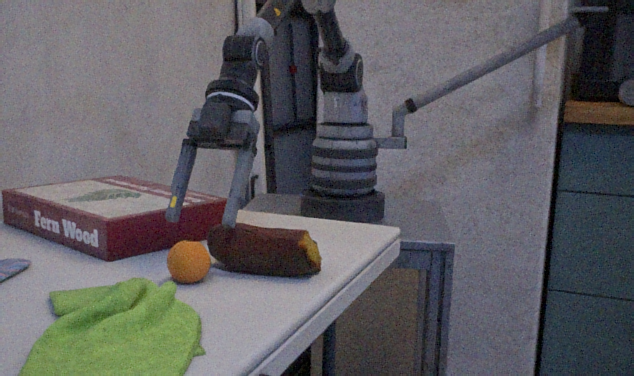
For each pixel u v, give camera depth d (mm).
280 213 1456
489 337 1744
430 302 1267
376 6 1707
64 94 1303
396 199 1628
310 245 846
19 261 854
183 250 802
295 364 2271
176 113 1670
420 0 1663
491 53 1622
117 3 1424
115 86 1443
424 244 1248
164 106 1619
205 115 845
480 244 1711
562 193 1691
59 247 967
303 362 2280
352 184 1376
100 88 1399
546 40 1346
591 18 1315
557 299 1740
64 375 569
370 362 1884
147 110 1557
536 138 1616
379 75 1734
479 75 1380
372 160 1399
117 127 1462
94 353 601
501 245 1692
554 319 1752
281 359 689
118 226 902
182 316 696
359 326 1878
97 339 619
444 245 1243
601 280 1692
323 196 1394
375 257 994
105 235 894
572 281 1719
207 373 587
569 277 1720
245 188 841
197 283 822
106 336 630
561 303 1738
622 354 1703
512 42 1600
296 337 723
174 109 1660
